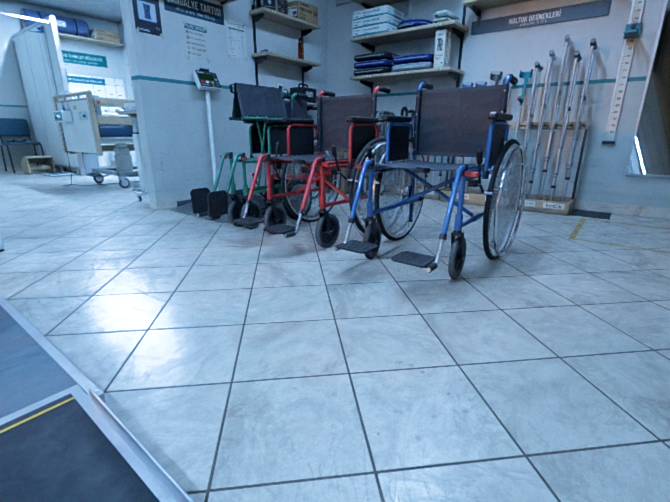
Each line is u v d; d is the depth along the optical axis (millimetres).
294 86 4132
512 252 2088
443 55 3344
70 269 1799
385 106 4142
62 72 5153
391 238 2215
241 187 3819
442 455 770
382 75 3691
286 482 710
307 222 2763
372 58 3719
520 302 1469
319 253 2055
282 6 3621
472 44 3462
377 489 696
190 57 3144
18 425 681
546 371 1043
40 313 1363
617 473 731
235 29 3427
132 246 2164
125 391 955
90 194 3954
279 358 1098
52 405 729
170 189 3225
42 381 812
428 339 1203
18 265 1849
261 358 1097
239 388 968
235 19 3409
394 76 3702
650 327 1284
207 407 901
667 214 2910
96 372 1030
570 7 2960
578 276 1740
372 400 927
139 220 2801
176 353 1120
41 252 2051
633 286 1629
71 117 4197
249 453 773
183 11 3027
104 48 7021
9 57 6011
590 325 1295
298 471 732
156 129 3035
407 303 1456
